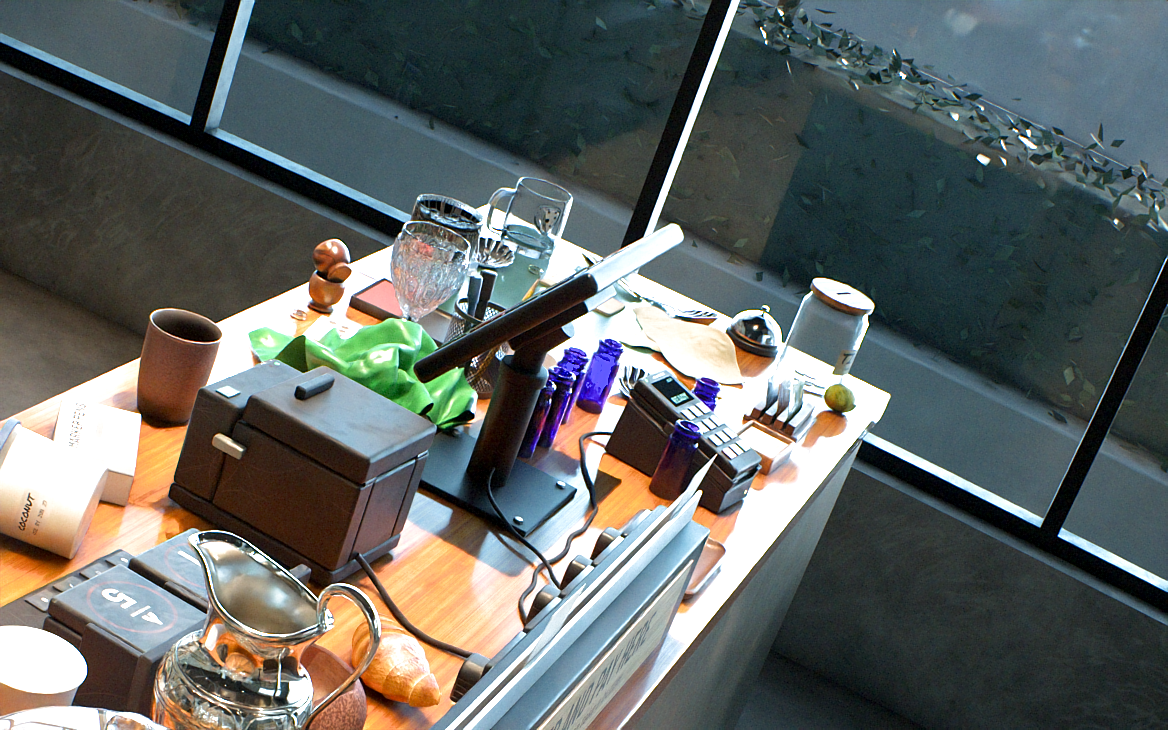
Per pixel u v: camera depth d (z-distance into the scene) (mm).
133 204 4640
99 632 1606
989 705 4286
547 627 1627
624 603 1873
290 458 1943
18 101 4659
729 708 3085
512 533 2200
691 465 2442
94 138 4618
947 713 4329
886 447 4272
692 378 2825
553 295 2031
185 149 4563
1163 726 4154
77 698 1636
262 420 1943
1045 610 4167
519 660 1650
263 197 4511
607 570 1843
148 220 4640
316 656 1711
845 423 2880
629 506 2383
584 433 2526
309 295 2620
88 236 4715
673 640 2130
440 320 2686
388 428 1979
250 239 4560
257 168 4567
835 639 4368
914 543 4226
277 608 1502
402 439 1969
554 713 1690
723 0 4040
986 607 4214
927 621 4275
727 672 2793
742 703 3265
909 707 4357
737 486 2456
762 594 2746
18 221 4773
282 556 1982
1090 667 4172
